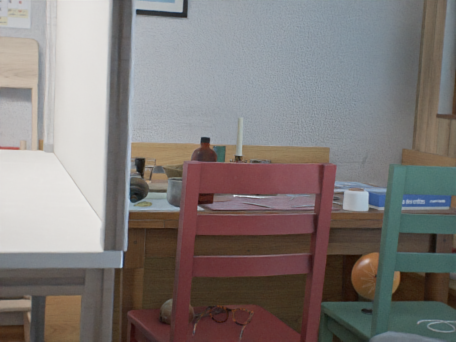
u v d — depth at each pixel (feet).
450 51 13.557
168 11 12.800
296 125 13.659
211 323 8.603
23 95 12.391
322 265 7.942
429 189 8.070
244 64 13.295
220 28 13.120
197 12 12.988
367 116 13.999
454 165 12.824
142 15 12.754
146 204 9.059
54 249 4.538
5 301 11.106
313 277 7.938
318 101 13.721
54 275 4.540
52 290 4.546
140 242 9.046
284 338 8.238
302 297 12.580
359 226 9.601
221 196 10.192
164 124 13.036
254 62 13.338
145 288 11.875
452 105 13.677
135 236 9.023
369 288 9.181
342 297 12.365
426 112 13.896
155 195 9.649
